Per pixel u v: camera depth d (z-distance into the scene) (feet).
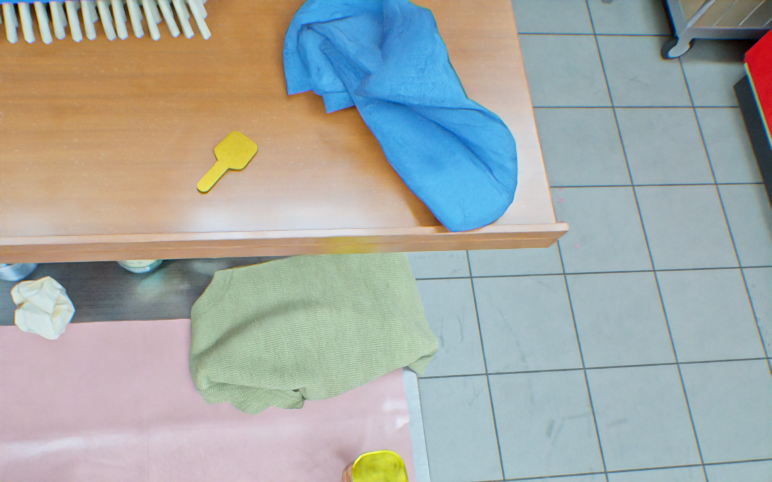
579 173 5.987
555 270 5.654
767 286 5.848
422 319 2.378
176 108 1.220
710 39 6.663
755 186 6.168
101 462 2.067
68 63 1.223
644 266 5.767
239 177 1.192
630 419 5.316
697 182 6.106
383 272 2.370
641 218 5.915
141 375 2.163
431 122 1.236
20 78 1.202
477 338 5.380
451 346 5.332
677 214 5.973
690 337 5.605
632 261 5.769
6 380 2.111
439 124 1.239
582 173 5.991
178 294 2.270
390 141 1.210
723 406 5.445
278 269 2.330
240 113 1.233
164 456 2.094
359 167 1.226
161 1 1.194
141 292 2.257
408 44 1.120
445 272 5.529
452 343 5.341
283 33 1.300
